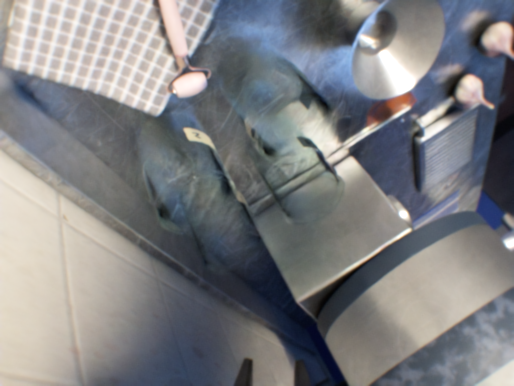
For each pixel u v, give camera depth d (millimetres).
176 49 279
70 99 354
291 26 395
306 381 173
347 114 532
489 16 493
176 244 505
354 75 403
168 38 284
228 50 388
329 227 543
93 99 365
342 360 521
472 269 433
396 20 412
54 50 260
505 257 454
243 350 551
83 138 392
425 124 626
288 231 566
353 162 582
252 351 588
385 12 423
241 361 514
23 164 286
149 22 271
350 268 502
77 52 269
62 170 321
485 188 2182
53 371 201
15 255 228
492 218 1164
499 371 359
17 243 236
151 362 308
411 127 605
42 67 266
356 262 502
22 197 269
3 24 277
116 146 418
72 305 256
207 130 455
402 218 508
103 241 356
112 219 372
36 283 233
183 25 279
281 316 908
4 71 305
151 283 402
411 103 570
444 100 598
